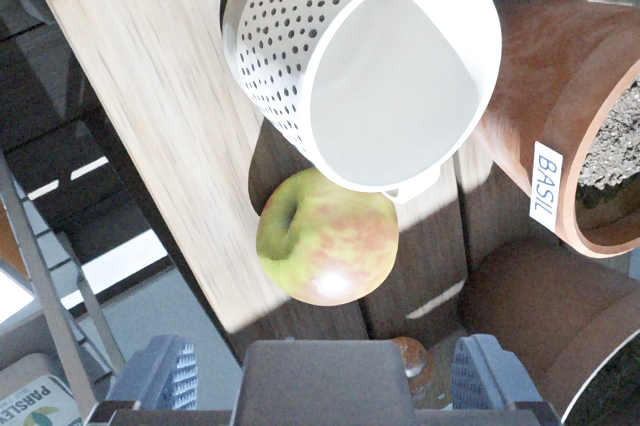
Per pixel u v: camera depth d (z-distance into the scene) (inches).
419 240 17.98
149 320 39.58
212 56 12.23
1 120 39.59
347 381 4.88
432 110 12.09
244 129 13.38
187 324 38.68
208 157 13.29
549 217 12.73
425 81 12.33
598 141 13.28
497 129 13.82
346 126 12.69
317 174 13.21
